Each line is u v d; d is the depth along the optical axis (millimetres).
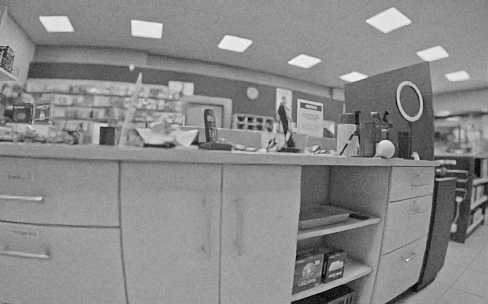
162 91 4808
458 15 2365
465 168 1909
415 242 1097
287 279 735
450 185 1261
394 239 993
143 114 4676
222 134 1075
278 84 6424
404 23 3064
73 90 4105
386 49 4131
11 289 393
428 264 1172
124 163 539
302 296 812
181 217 596
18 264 412
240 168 661
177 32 4109
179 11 3396
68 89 4039
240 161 637
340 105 6996
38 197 430
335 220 918
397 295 1144
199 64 5532
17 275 407
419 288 1207
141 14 3392
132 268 543
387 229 960
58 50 4045
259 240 689
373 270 985
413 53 4036
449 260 1542
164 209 579
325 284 879
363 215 1049
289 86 6572
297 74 6303
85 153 482
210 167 627
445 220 1250
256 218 683
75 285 478
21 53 3244
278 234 715
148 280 559
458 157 2003
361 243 1078
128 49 4702
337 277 912
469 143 2673
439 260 1262
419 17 2795
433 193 1168
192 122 5300
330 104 6820
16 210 421
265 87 5922
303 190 1266
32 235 436
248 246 674
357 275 941
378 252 975
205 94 5307
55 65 3939
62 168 476
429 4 2406
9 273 396
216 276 635
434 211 1167
